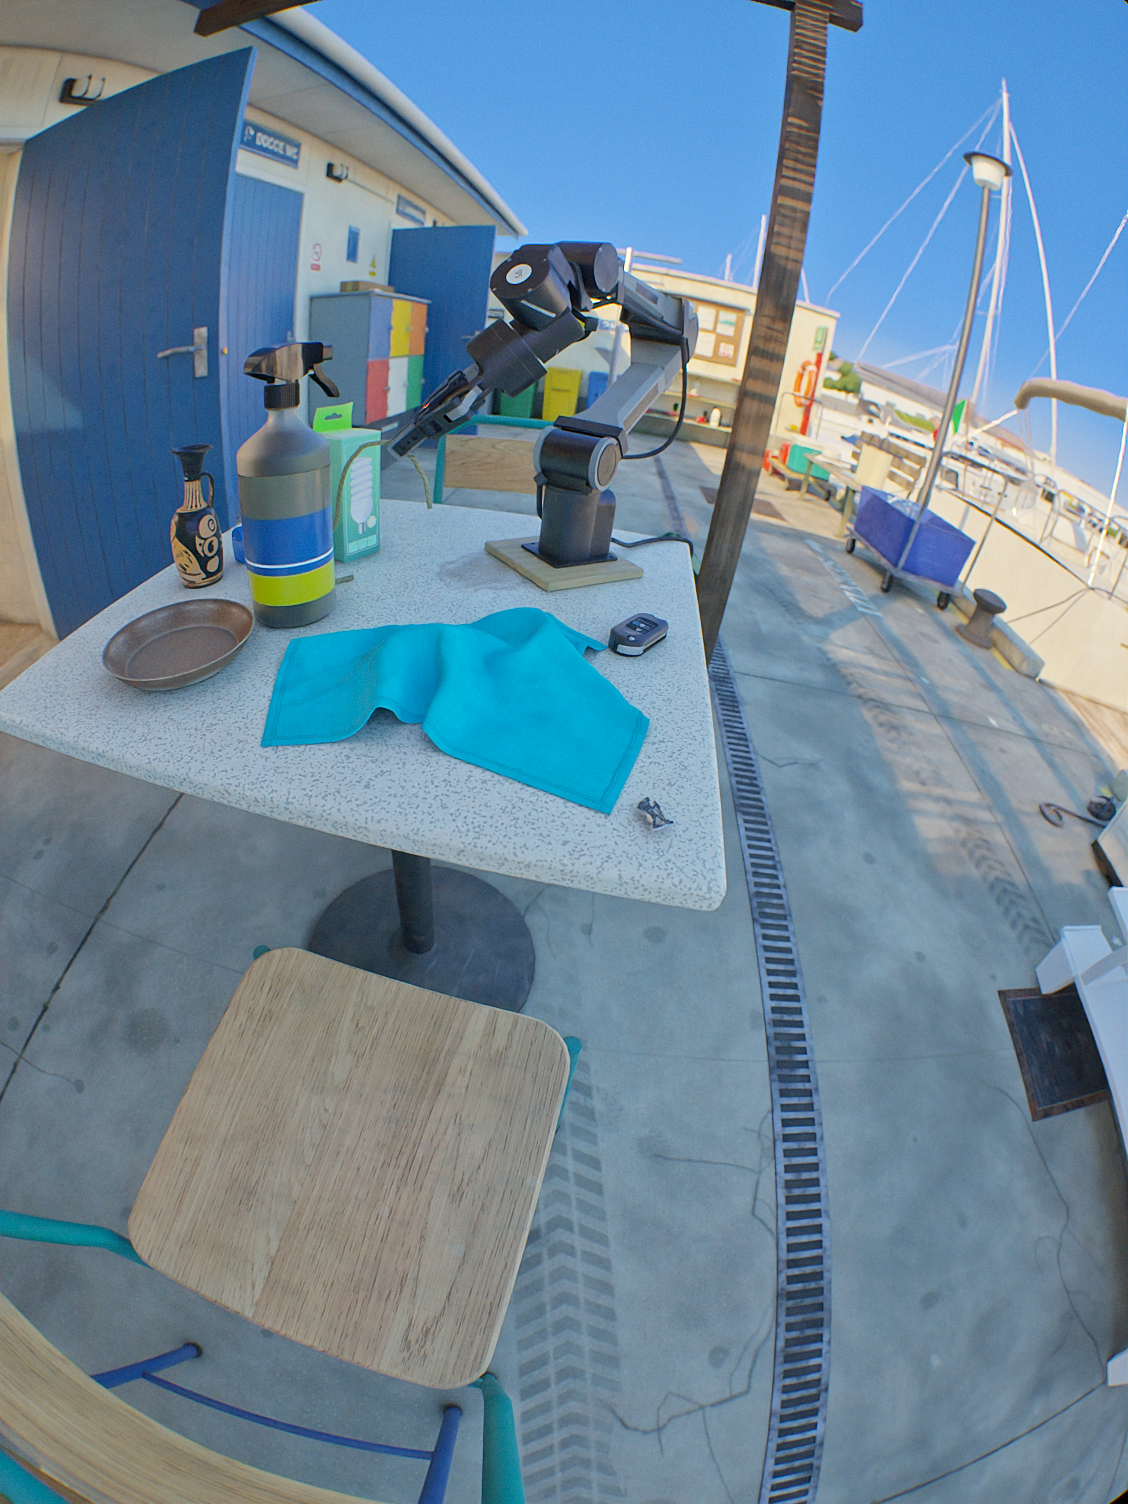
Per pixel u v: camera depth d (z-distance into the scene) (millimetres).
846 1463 294
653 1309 591
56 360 1127
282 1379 422
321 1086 457
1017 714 2194
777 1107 874
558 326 455
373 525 661
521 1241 370
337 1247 341
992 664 2608
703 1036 991
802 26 529
